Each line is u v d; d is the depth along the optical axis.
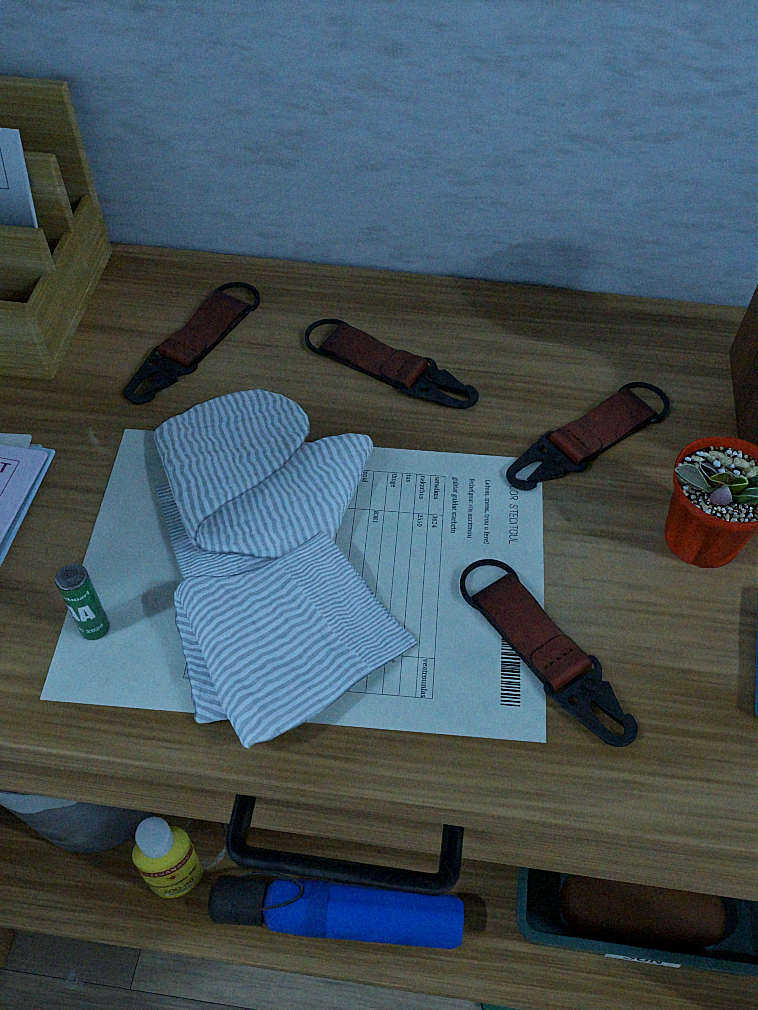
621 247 0.603
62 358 0.585
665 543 0.511
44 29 0.540
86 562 0.499
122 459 0.539
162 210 0.630
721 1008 0.915
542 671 0.459
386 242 0.625
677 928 0.917
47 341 0.561
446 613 0.484
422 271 0.640
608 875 0.539
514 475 0.531
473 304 0.618
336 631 0.462
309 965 0.933
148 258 0.640
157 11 0.522
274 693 0.434
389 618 0.477
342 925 0.913
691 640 0.478
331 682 0.445
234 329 0.602
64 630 0.476
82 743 0.443
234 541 0.494
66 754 0.441
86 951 1.130
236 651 0.442
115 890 0.972
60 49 0.548
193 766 0.437
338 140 0.570
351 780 0.434
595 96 0.526
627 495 0.530
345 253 0.637
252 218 0.625
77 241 0.586
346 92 0.545
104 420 0.557
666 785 0.434
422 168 0.577
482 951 0.942
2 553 0.496
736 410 0.557
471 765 0.439
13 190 0.549
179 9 0.520
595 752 0.443
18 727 0.447
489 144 0.558
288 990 1.108
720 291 0.619
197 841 1.001
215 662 0.440
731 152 0.541
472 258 0.626
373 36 0.517
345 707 0.454
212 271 0.634
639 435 0.555
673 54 0.502
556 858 0.528
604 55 0.507
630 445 0.551
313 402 0.567
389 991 1.109
